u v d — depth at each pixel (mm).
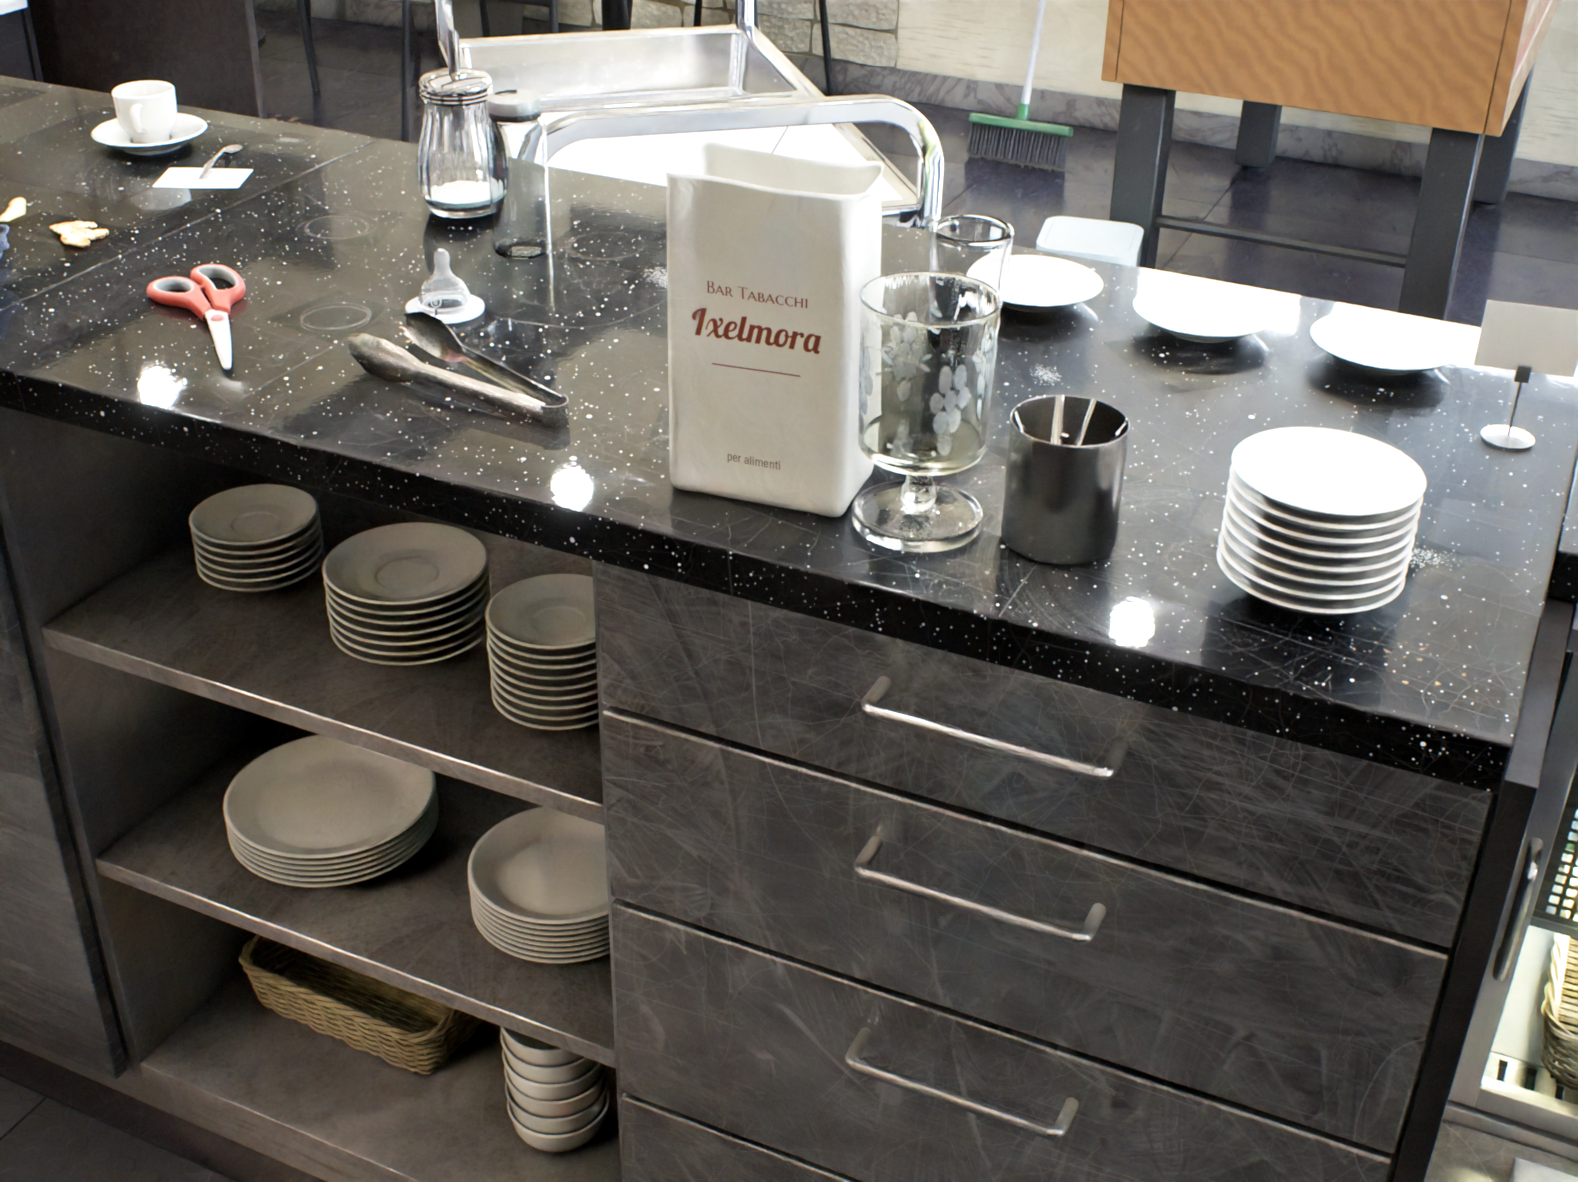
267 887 1712
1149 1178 1305
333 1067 1884
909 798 1238
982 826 1219
